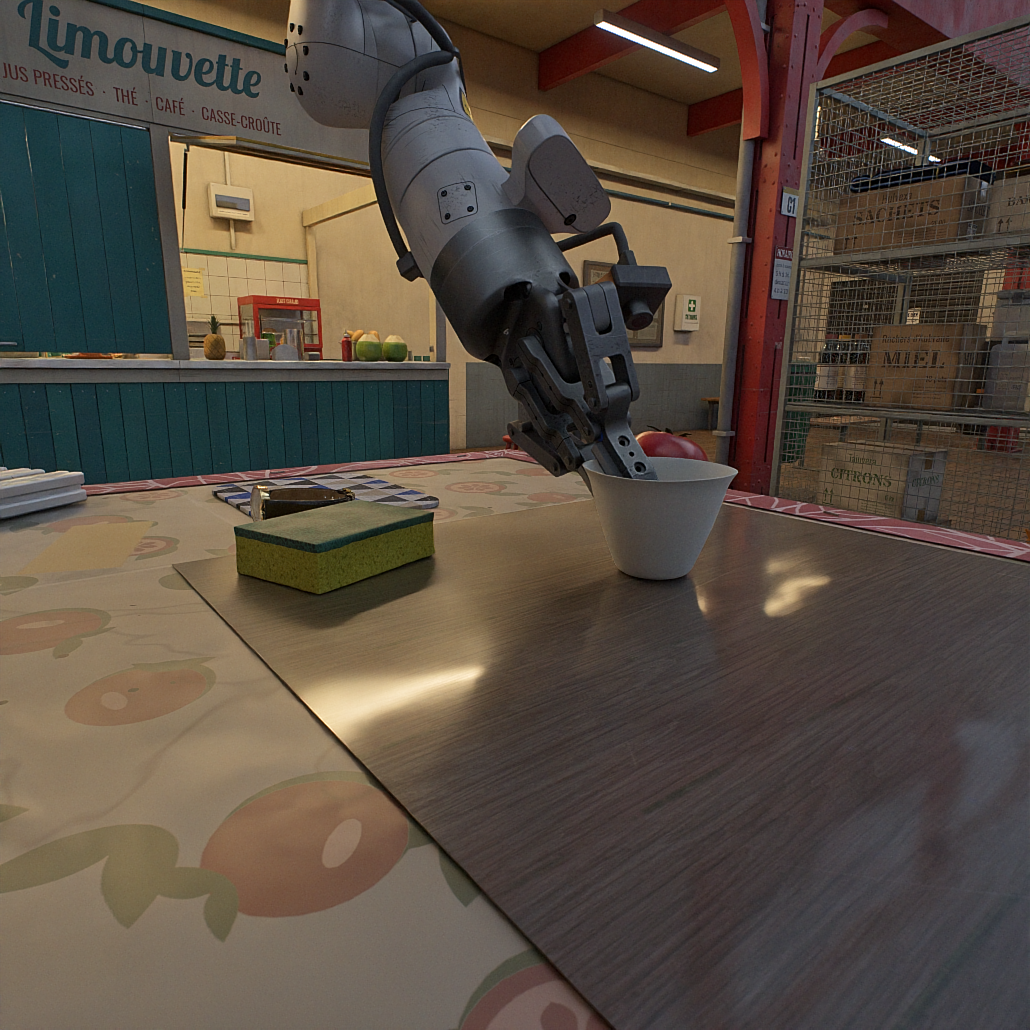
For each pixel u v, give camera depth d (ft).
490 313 1.210
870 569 1.160
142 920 0.432
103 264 10.901
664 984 0.388
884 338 7.950
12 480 1.475
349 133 12.776
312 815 0.531
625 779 0.573
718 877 0.467
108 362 11.029
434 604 0.969
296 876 0.469
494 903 0.448
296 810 0.536
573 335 1.097
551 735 0.638
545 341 1.183
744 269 15.067
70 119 10.336
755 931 0.424
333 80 1.366
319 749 0.619
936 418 7.654
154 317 11.455
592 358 1.082
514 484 1.911
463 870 0.473
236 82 11.513
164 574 1.099
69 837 0.505
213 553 1.217
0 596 0.993
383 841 0.503
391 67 1.400
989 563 1.205
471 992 0.386
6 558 1.173
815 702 0.707
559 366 1.175
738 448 15.753
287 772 0.585
